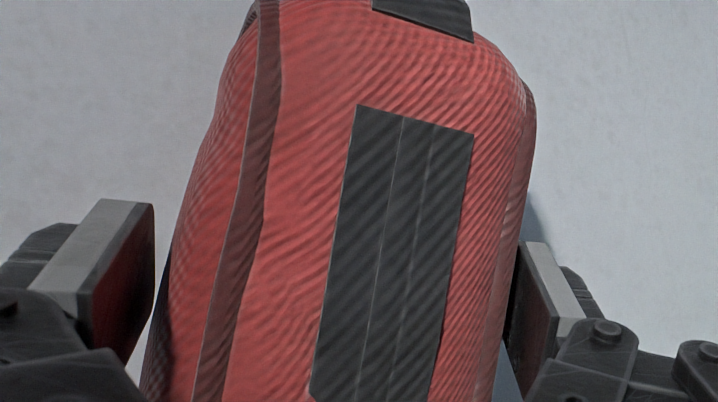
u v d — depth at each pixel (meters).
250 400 0.115
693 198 0.222
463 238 0.132
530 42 0.188
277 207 0.115
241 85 0.116
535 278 0.137
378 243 0.121
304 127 0.115
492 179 0.134
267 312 0.115
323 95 0.115
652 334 0.220
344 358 0.121
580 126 0.198
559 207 0.198
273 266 0.116
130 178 0.144
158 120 0.146
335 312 0.119
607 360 0.114
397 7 0.124
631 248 0.212
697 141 0.221
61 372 0.072
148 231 0.123
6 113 0.133
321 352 0.118
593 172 0.202
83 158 0.140
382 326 0.123
